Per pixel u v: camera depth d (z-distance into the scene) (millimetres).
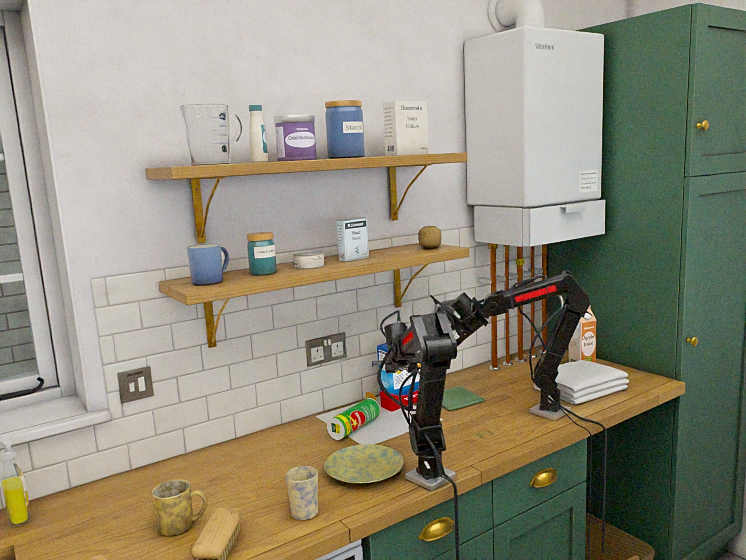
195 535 1406
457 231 2289
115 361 1663
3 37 1592
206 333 1795
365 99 2000
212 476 1668
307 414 2025
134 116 1614
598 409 1972
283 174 1872
